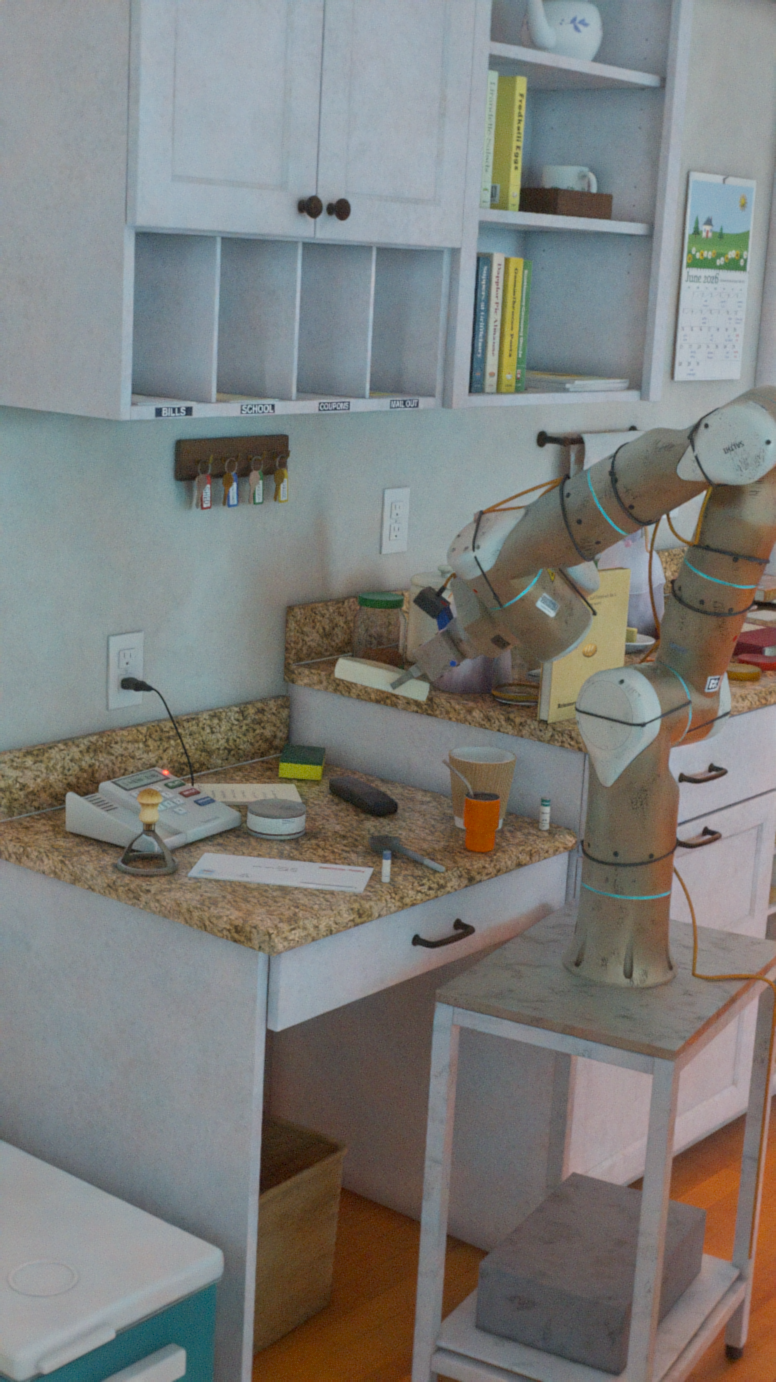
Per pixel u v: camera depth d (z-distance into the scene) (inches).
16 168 99.27
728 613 97.59
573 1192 111.88
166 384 104.00
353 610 131.45
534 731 115.47
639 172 133.01
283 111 101.14
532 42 126.27
